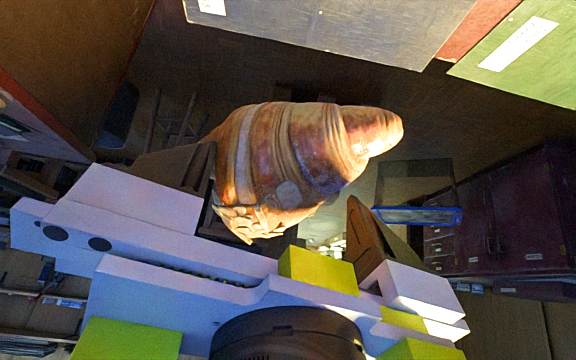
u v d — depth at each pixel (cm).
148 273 9.0
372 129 17.5
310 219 445.6
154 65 167.8
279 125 17.1
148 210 10.7
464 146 200.7
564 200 164.7
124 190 10.9
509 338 223.7
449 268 235.3
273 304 9.7
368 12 33.2
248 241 18.8
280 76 161.8
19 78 61.4
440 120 177.8
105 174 11.0
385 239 17.4
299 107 17.9
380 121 17.7
